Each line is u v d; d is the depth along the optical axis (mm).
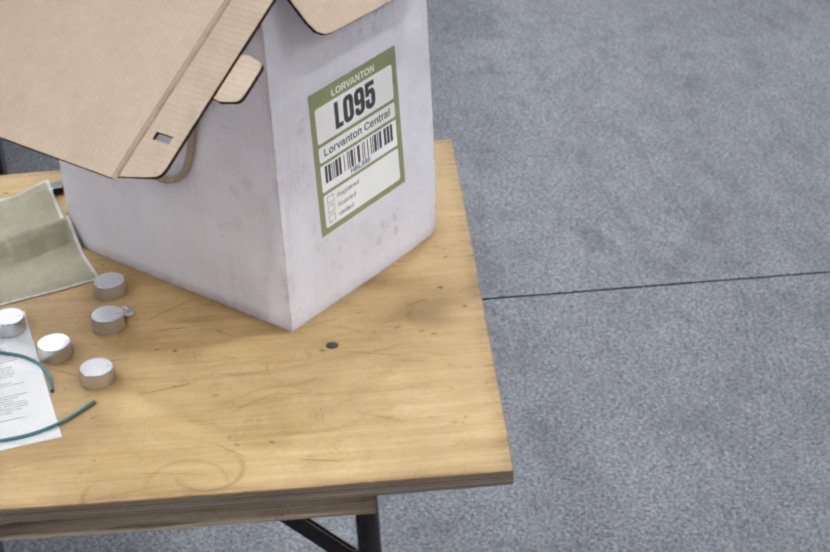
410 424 1856
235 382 1935
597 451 3081
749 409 3156
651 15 4553
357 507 1827
